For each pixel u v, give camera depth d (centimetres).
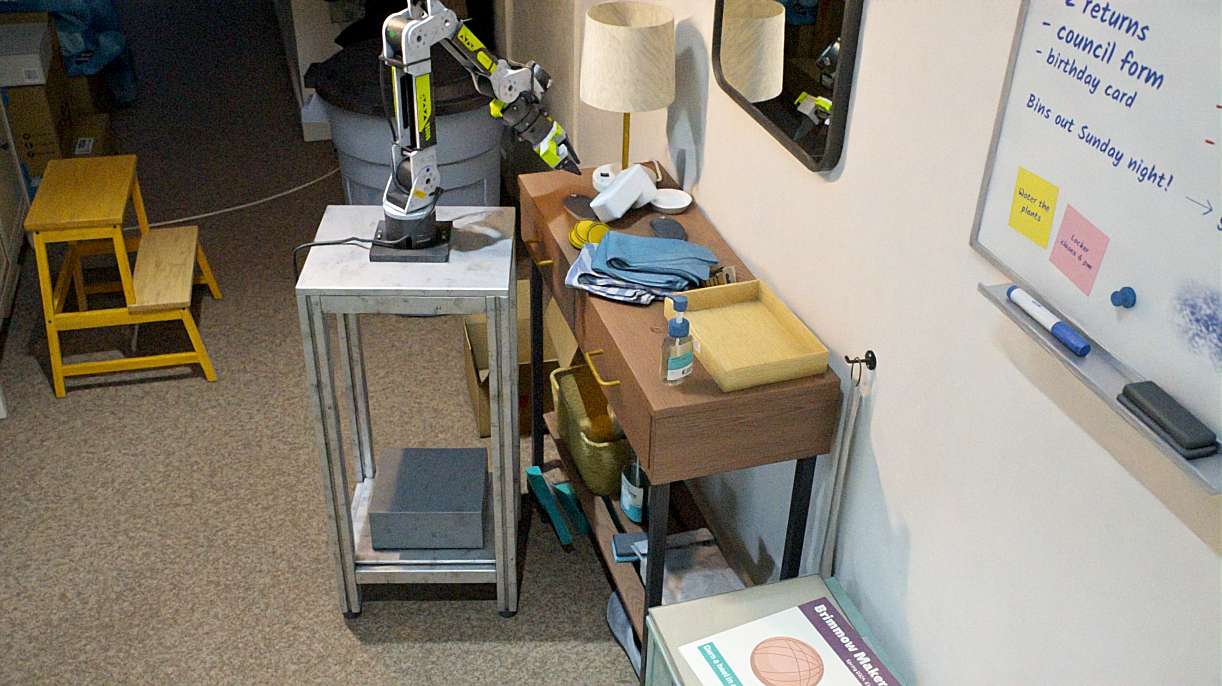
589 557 265.4
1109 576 133.0
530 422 302.5
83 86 418.7
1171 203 114.6
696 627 184.4
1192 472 109.7
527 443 300.7
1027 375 142.5
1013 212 139.0
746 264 223.4
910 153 161.1
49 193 302.9
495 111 221.3
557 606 252.2
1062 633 143.1
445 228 220.2
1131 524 128.2
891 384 175.5
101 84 455.8
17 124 366.8
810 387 185.1
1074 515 137.6
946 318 158.3
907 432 172.9
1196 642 121.1
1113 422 128.6
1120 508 129.5
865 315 180.3
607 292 204.8
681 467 185.8
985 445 153.5
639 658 233.2
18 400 310.2
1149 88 115.2
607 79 225.4
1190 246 113.0
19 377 319.2
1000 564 154.1
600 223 220.2
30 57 357.8
